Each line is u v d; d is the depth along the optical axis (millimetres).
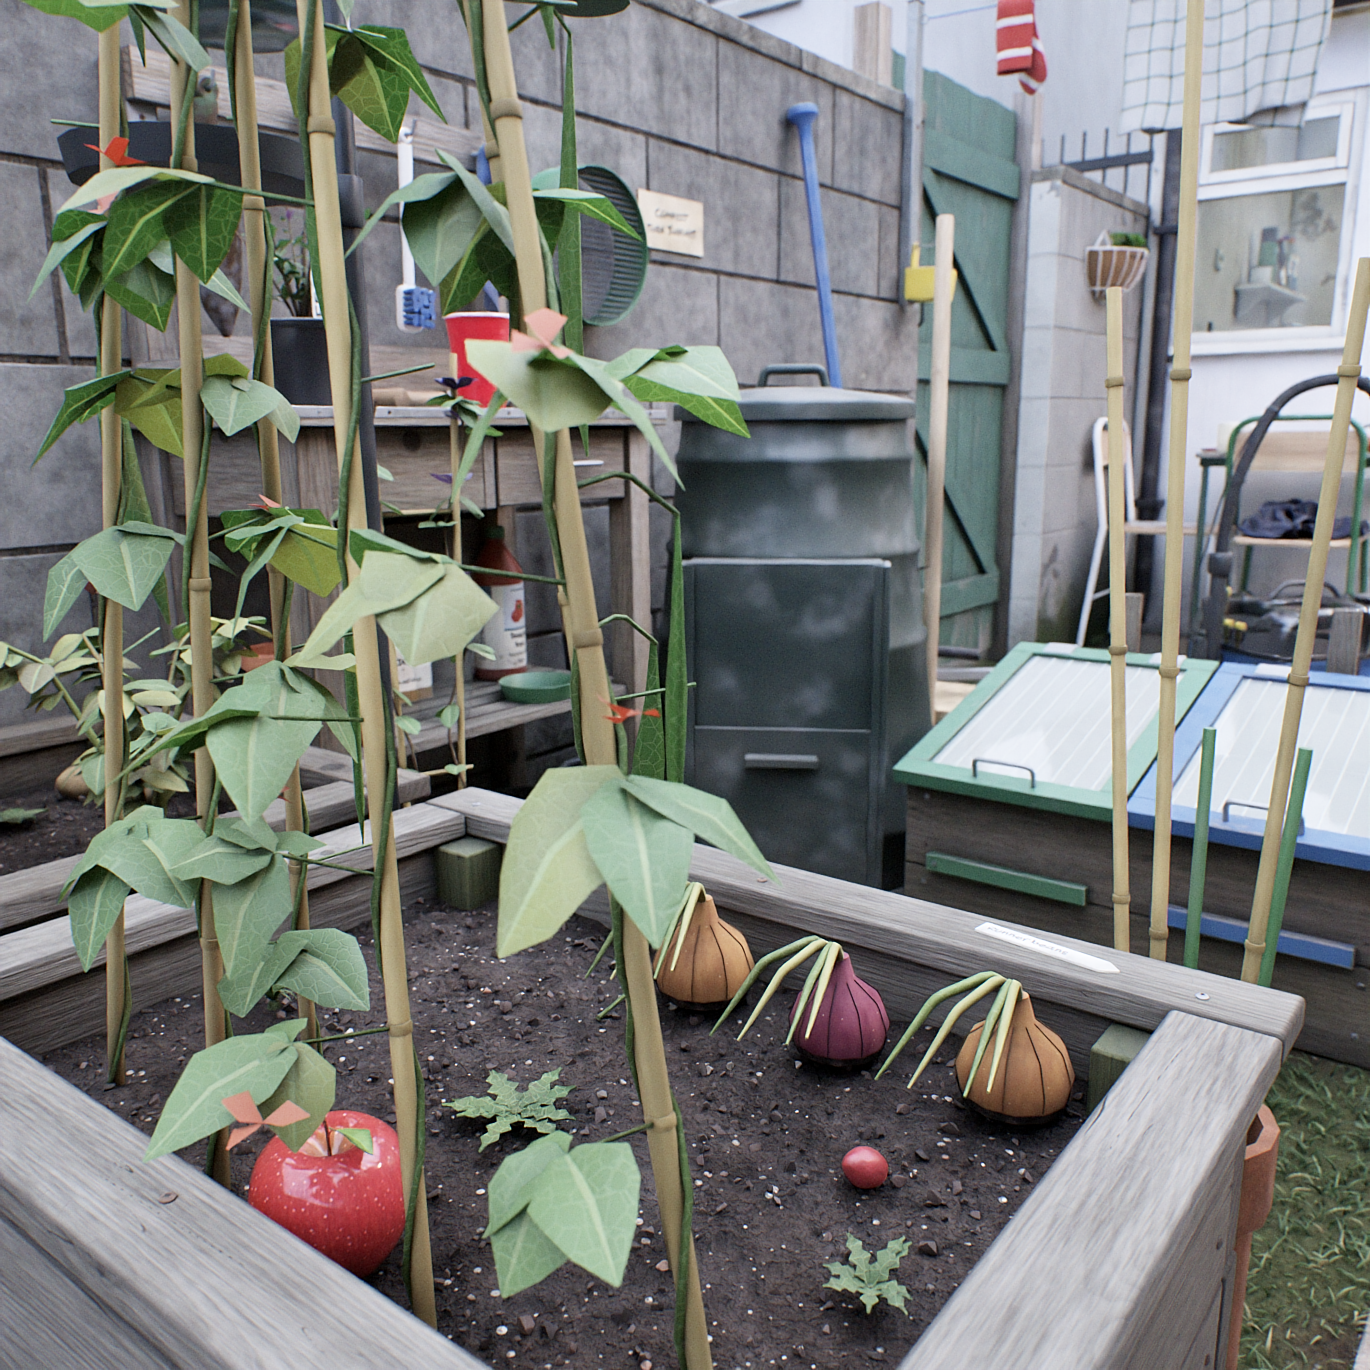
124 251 483
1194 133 657
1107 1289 472
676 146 2277
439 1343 448
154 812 782
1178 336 686
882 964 835
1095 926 1704
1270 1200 827
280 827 1059
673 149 2266
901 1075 767
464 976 899
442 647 398
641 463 1787
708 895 845
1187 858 1606
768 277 2565
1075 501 4213
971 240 3648
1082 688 1977
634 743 1862
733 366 2506
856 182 2799
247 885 513
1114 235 3978
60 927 832
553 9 514
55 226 552
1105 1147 565
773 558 1955
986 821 1781
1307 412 4235
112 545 590
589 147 2088
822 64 2613
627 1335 546
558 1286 578
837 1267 569
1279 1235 1207
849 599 1885
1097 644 4476
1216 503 4476
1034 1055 686
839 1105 729
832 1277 560
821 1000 695
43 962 784
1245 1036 666
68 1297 522
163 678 1585
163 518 1515
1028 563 4041
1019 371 3941
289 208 1645
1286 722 720
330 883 962
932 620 2711
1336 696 1836
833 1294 574
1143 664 2005
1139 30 2587
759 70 2448
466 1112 705
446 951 956
